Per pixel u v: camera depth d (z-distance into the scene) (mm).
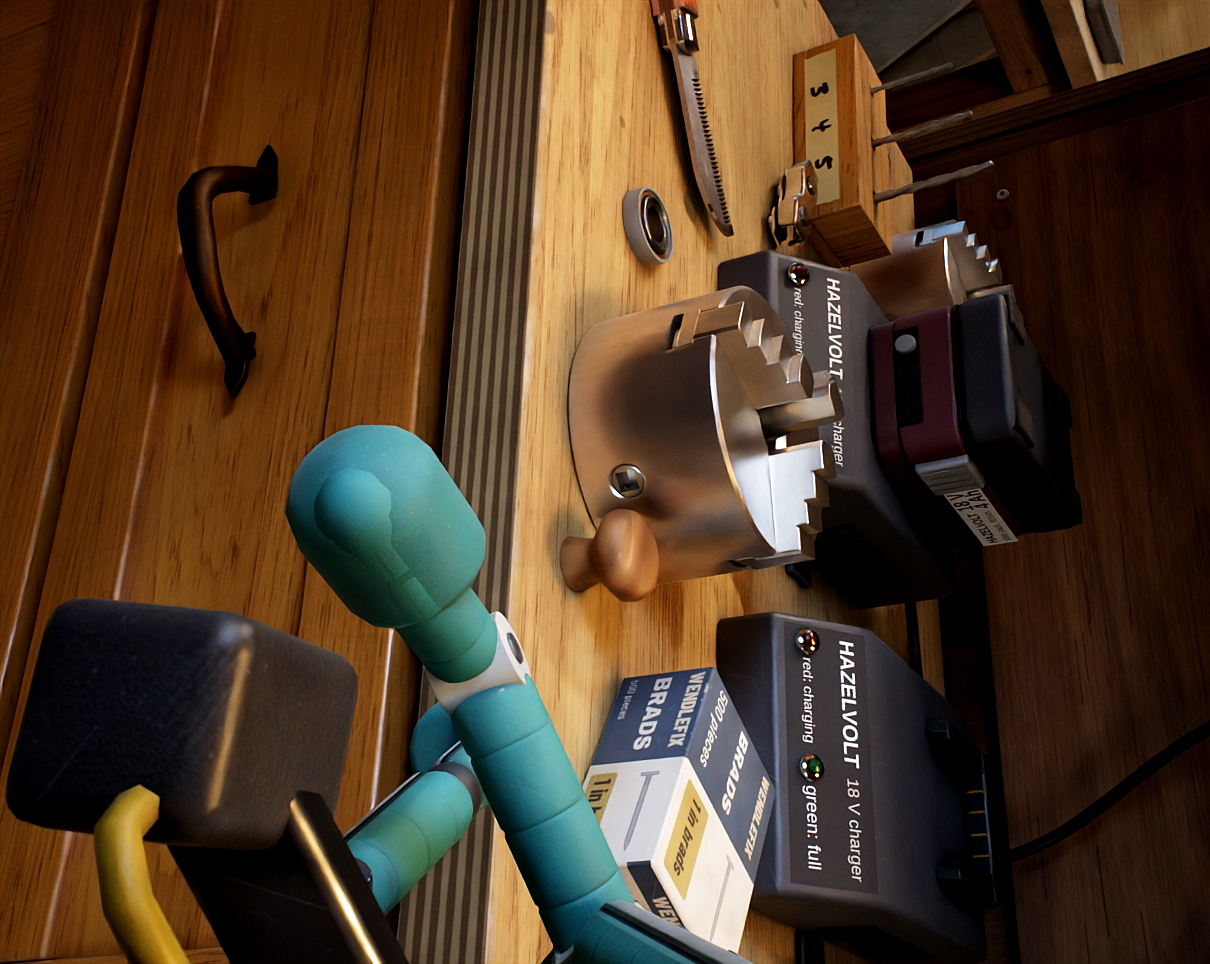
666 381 489
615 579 469
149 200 625
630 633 519
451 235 546
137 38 680
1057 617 836
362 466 203
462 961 411
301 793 125
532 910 432
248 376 562
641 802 450
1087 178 936
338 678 130
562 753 230
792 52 815
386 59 584
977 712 854
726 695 494
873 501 629
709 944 182
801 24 839
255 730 116
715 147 682
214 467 551
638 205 573
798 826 545
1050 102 991
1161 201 906
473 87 553
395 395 510
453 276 542
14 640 560
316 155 594
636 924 206
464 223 527
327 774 130
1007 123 1001
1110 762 793
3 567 577
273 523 524
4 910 504
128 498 557
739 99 723
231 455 549
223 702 113
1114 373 877
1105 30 2382
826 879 541
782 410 531
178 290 597
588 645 490
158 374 579
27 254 653
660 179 617
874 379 648
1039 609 843
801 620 581
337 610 484
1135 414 861
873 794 563
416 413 504
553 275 515
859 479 619
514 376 487
